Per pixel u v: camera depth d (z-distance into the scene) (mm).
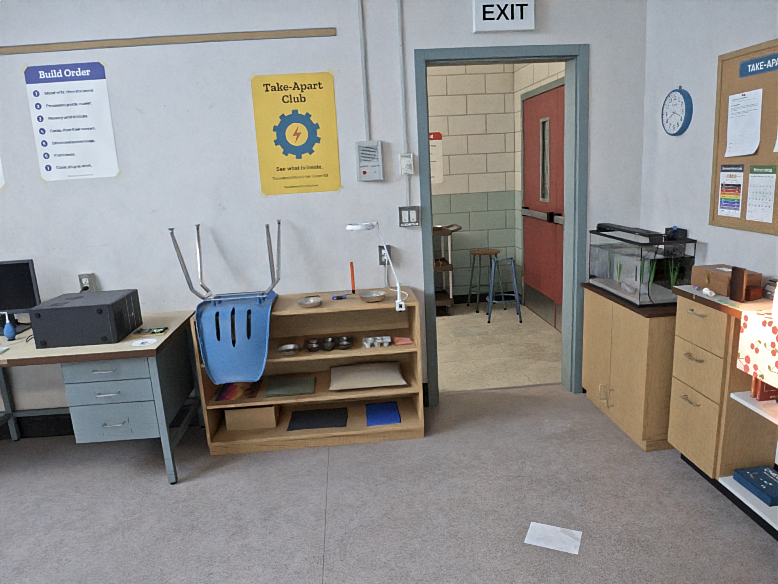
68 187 3121
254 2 2991
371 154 3200
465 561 2149
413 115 3188
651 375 2760
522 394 3677
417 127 3194
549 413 3377
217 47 3026
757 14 2312
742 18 2404
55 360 2576
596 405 3437
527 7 3056
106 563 2232
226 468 2942
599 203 3386
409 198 3289
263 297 3099
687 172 2908
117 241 3208
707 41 2655
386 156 3226
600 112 3267
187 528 2444
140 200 3169
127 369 2663
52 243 3180
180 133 3108
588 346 3428
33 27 2926
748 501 2206
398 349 3033
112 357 2594
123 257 3230
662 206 3170
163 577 2140
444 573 2091
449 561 2155
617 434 3068
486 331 5097
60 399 3384
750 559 2046
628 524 2304
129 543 2355
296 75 3089
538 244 5325
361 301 3053
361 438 3136
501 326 5225
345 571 2131
